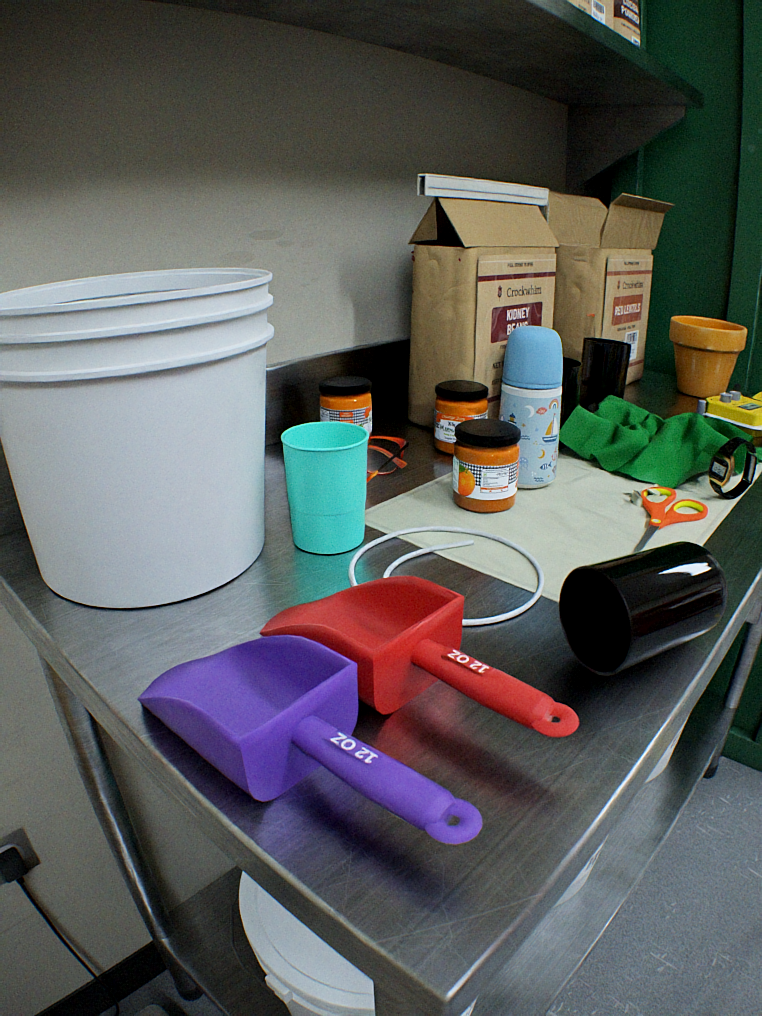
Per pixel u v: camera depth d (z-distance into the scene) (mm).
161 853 895
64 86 527
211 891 910
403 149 901
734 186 1115
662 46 1099
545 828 310
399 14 658
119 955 867
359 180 857
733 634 501
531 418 677
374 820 316
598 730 376
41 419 416
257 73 685
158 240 665
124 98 579
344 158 826
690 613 411
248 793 314
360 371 928
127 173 612
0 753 658
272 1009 732
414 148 917
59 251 584
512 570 554
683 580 414
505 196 886
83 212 590
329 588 527
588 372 958
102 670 417
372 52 800
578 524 636
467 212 819
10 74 482
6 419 433
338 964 573
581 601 459
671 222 1224
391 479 739
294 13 644
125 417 423
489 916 262
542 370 659
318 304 869
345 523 570
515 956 818
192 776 337
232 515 512
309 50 726
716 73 1053
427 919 261
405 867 289
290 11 635
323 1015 550
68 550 465
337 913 264
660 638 401
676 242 1232
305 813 319
